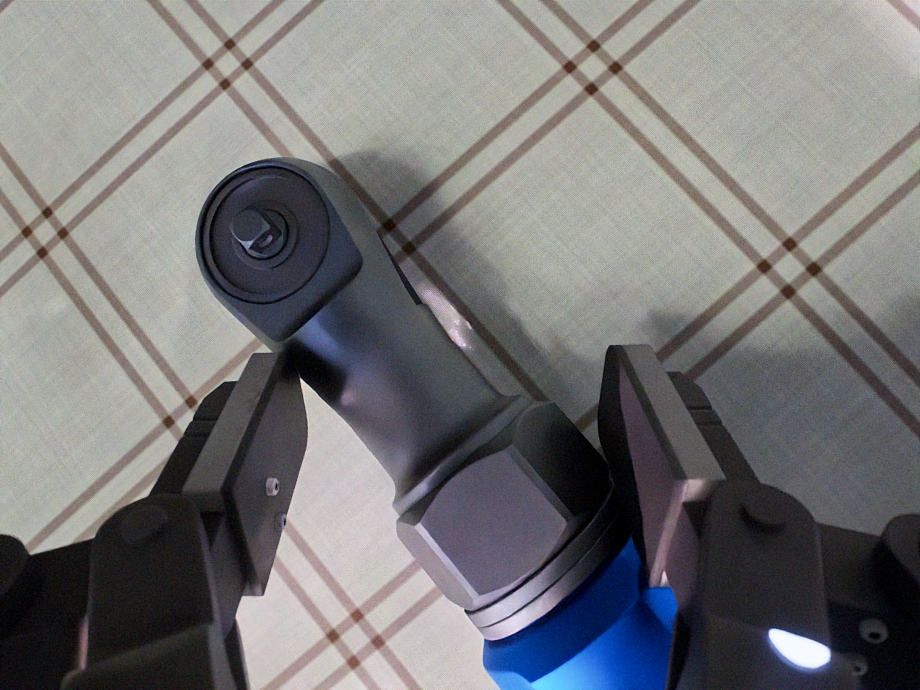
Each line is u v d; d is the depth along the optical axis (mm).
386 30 144
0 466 147
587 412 132
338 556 136
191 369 143
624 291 133
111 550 67
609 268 134
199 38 149
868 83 130
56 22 155
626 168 135
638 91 136
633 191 134
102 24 153
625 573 91
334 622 135
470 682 130
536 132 138
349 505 136
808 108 131
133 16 152
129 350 145
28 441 146
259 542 87
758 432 128
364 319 104
